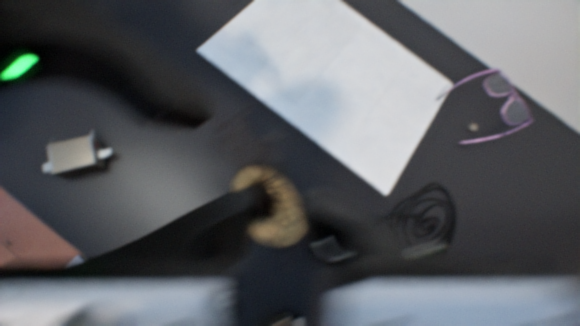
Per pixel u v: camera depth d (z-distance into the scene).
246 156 0.094
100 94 0.400
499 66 0.553
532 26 0.469
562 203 0.497
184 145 0.401
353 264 0.051
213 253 0.088
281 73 0.468
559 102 0.536
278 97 0.453
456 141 0.494
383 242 0.076
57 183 0.356
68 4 0.078
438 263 0.052
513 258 0.446
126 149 0.384
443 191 0.456
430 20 0.566
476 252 0.437
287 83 0.464
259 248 0.378
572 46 0.457
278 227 0.089
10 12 0.066
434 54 0.547
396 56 0.527
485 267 0.052
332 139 0.448
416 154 0.470
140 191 0.371
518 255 0.450
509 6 0.467
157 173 0.382
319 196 0.110
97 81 0.095
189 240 0.074
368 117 0.474
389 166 0.453
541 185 0.501
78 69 0.088
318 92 0.470
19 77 0.080
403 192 0.444
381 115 0.480
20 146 0.360
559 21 0.442
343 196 0.423
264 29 0.488
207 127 0.415
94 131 0.383
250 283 0.363
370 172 0.444
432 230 0.429
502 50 0.527
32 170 0.355
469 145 0.497
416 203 0.440
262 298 0.360
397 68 0.518
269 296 0.363
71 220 0.346
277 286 0.368
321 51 0.497
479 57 0.563
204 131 0.413
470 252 0.435
